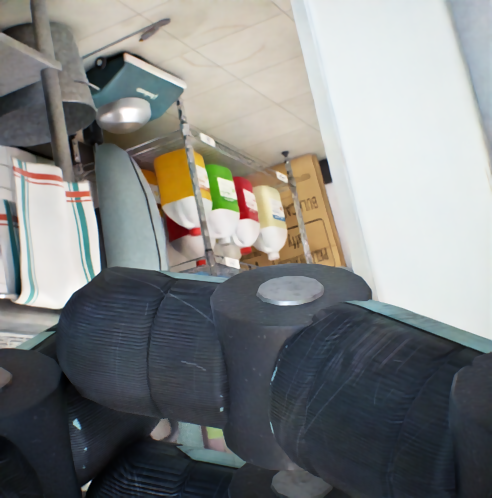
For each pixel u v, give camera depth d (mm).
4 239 1930
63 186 2087
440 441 101
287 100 3490
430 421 102
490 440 93
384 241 380
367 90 392
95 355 134
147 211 2935
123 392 134
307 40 575
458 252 367
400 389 107
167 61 3004
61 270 2019
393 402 106
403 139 383
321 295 128
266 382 123
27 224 1982
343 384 111
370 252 382
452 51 380
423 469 102
